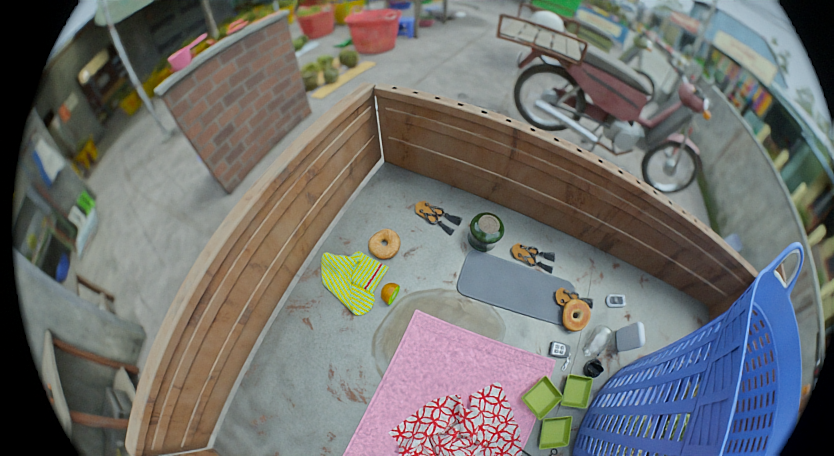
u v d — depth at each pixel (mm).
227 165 1354
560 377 533
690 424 141
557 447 417
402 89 609
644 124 1320
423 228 745
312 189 590
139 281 1053
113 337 582
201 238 1288
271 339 554
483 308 631
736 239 1076
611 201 563
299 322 587
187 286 316
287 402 475
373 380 529
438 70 2382
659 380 292
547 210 717
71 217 923
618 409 353
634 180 490
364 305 619
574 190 609
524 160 611
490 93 2172
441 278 670
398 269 679
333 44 2908
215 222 1357
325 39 3078
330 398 496
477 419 436
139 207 1395
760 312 205
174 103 786
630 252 662
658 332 573
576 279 675
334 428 456
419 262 691
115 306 890
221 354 409
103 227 1233
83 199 1174
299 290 631
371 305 621
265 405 459
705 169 1724
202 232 1311
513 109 2051
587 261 706
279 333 566
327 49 2801
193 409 315
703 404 140
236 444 378
